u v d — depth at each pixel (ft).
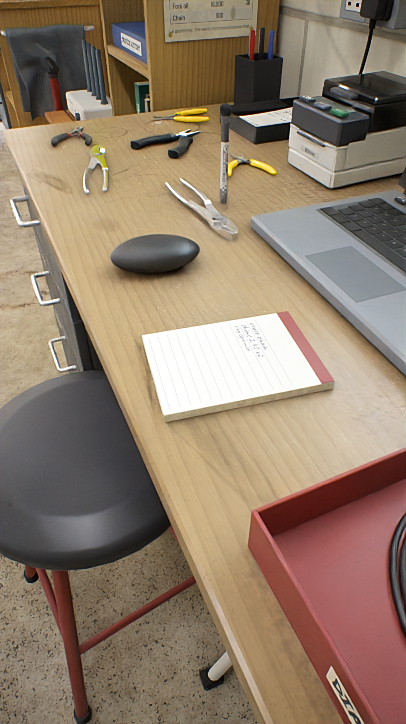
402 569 0.977
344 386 1.400
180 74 3.456
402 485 1.141
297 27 3.422
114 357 1.493
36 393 2.448
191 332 1.536
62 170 2.631
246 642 0.900
